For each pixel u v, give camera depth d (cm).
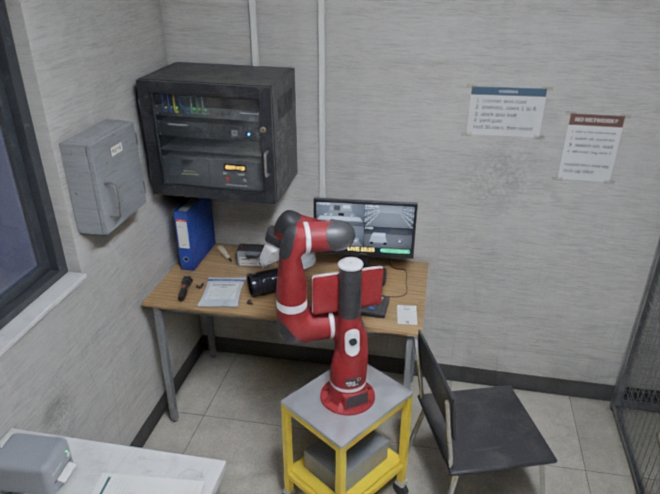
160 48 262.0
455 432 206.6
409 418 238.2
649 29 228.2
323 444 243.0
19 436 169.2
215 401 309.8
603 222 267.5
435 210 279.5
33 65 184.0
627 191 259.1
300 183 285.8
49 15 188.5
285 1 247.9
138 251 259.4
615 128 247.6
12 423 190.0
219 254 299.0
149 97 238.3
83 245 218.9
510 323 301.1
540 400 312.3
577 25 232.3
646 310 272.7
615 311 287.2
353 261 202.3
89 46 211.0
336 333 216.0
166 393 302.8
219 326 337.3
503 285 291.7
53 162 199.2
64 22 196.1
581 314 291.3
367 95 259.9
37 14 182.9
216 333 340.1
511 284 290.6
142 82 235.5
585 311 290.2
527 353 307.7
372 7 242.8
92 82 214.8
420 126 262.0
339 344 215.3
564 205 267.1
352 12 245.1
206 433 290.4
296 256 192.8
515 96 248.8
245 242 307.5
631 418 301.2
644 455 256.3
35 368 198.9
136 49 242.4
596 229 269.7
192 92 233.6
